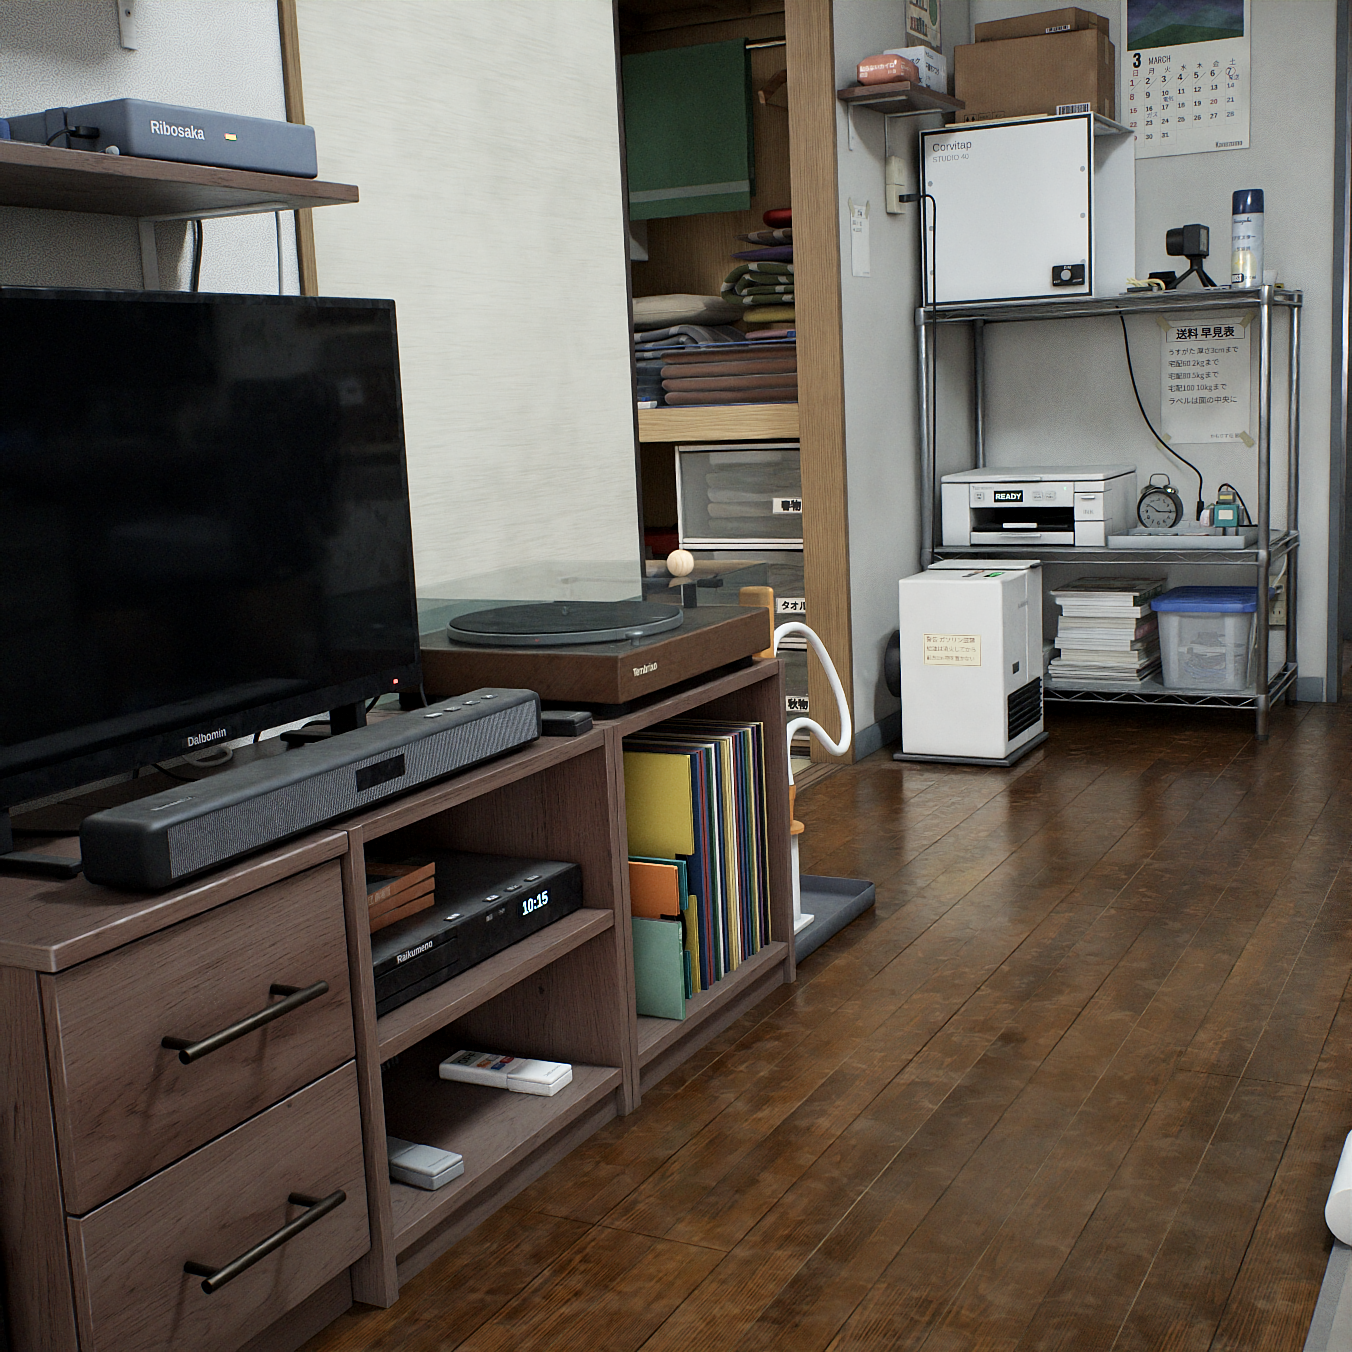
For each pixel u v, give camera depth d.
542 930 1.924
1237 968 2.426
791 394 3.988
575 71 2.728
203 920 1.399
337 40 2.212
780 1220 1.762
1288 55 4.043
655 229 4.848
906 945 2.589
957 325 4.356
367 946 1.580
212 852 1.411
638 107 4.403
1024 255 3.940
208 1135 1.413
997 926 2.657
